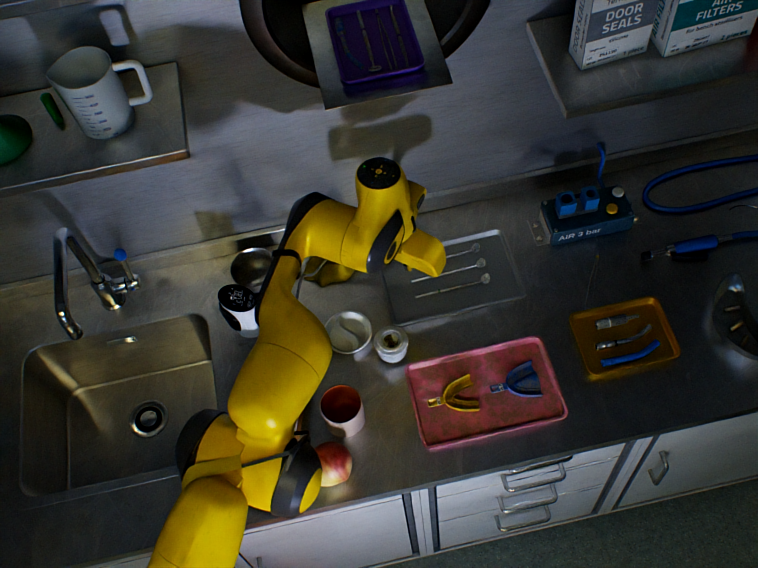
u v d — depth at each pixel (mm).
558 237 1752
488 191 1832
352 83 1388
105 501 1560
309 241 1319
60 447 1805
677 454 1953
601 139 1785
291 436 1170
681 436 1838
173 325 1781
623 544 2322
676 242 1736
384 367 1662
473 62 1514
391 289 1751
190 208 1694
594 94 1357
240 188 1674
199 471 1135
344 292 1759
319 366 1178
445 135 1668
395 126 1615
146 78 1257
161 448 1821
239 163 1611
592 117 1717
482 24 1442
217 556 1083
